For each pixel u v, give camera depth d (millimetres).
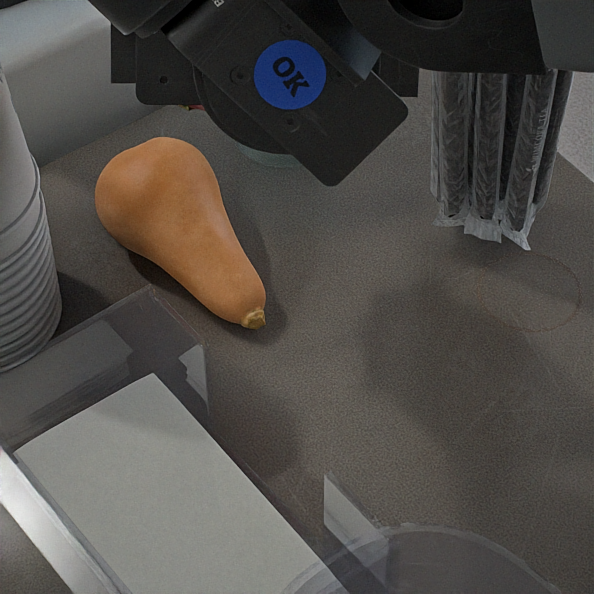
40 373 860
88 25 944
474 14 468
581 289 896
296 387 854
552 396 849
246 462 824
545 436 833
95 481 787
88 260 911
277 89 528
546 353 868
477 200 877
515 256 912
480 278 902
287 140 535
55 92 959
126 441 802
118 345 872
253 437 834
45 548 791
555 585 776
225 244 868
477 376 858
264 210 935
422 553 789
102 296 894
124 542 764
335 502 808
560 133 2250
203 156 894
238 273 863
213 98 533
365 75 511
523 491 811
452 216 888
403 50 489
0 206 781
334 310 887
